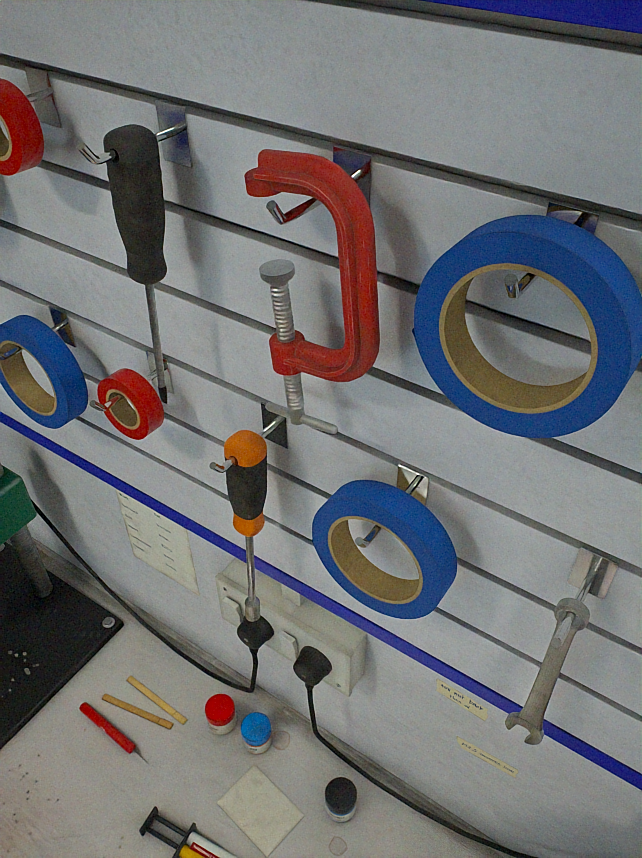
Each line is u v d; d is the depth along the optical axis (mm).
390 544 623
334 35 390
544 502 495
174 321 618
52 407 740
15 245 693
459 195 401
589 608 529
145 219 483
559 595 539
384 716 862
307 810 910
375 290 420
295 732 982
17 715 988
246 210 498
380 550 637
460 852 874
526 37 337
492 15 351
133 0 452
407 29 366
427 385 495
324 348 474
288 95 427
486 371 409
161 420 653
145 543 971
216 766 950
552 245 332
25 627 1087
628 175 345
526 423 390
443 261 368
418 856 871
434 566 516
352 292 418
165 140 502
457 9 358
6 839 889
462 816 896
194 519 806
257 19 410
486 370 409
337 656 767
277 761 954
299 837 887
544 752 709
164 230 503
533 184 374
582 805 725
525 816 804
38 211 640
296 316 529
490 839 884
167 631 1096
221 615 878
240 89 444
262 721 952
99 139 542
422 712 803
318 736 876
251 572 684
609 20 312
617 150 342
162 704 1011
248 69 433
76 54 506
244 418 640
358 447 576
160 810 911
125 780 938
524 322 434
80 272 657
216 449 696
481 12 353
